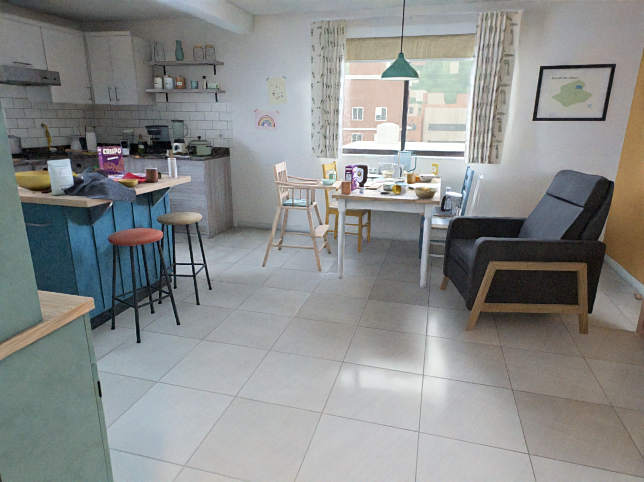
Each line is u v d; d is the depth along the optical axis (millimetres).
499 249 2683
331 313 3050
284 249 4484
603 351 2605
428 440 1873
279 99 4798
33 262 2609
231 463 1740
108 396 2143
